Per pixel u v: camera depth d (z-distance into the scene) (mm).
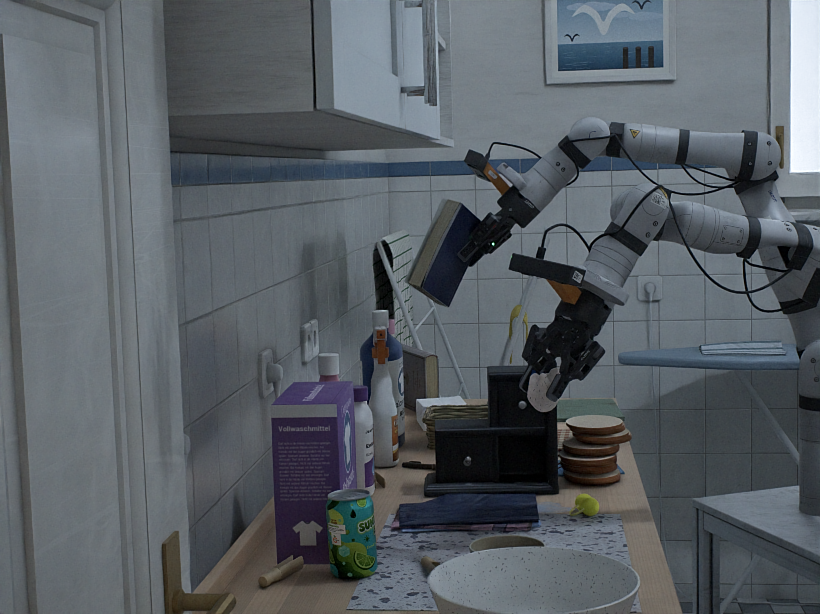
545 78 4139
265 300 2348
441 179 4203
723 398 4179
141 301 1063
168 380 1134
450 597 1473
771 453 4181
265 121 1387
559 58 4113
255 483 2243
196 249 1890
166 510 1122
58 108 909
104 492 989
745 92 4075
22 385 841
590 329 1876
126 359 1042
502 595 1522
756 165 2351
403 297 3507
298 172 2675
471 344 4251
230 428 2074
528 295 3174
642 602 1619
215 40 1207
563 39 4104
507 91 4157
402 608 1617
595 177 4148
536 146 4166
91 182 973
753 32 4052
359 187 3561
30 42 861
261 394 2281
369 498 1750
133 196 1047
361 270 3573
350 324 3356
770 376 4155
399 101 1746
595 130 2340
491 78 4158
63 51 920
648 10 4065
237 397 2124
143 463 1064
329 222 3057
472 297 4234
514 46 4139
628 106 4120
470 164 2390
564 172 2370
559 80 4116
